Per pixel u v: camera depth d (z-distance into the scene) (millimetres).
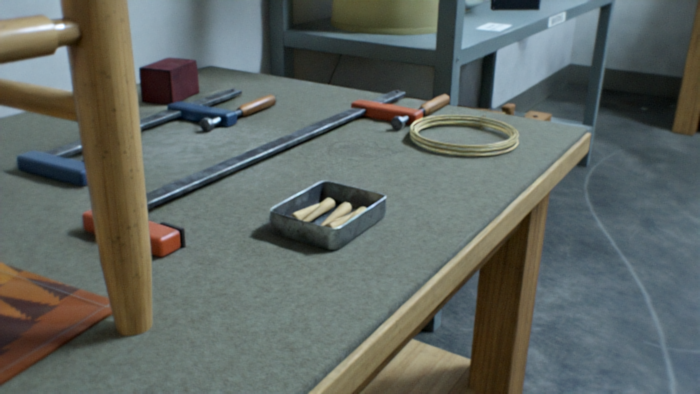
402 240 602
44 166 717
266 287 525
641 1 3122
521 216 725
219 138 856
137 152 421
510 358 993
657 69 3179
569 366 1300
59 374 424
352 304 504
